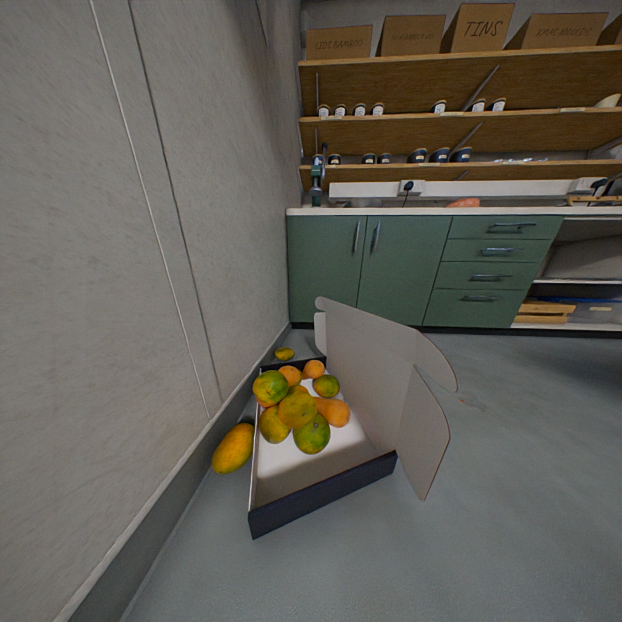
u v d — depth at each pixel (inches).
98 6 4.71
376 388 10.90
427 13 33.87
